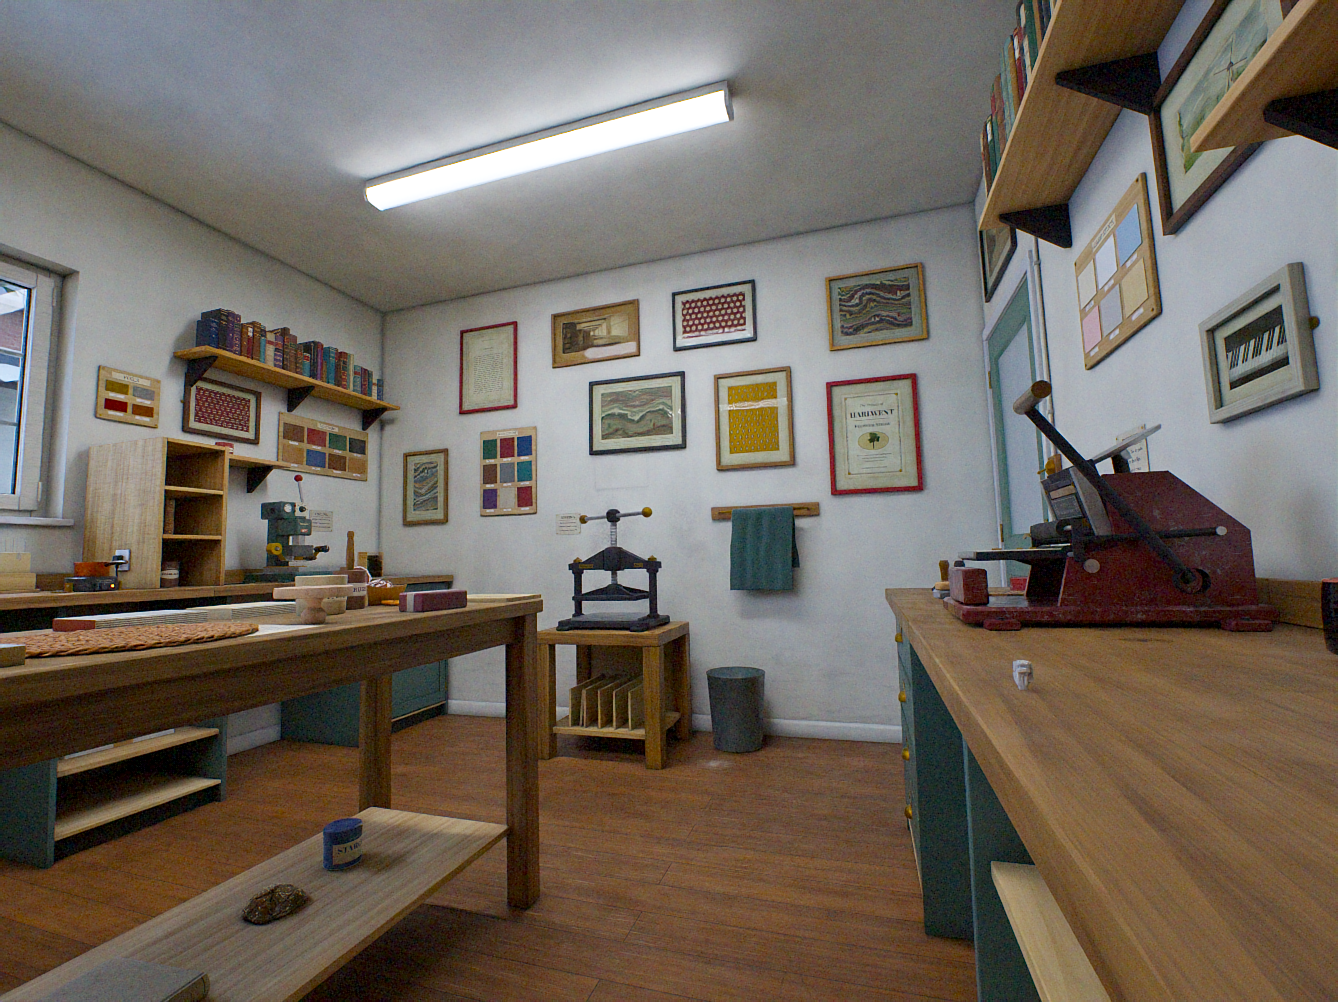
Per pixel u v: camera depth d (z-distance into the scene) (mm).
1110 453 1011
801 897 1674
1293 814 279
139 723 818
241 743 3133
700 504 3451
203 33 1988
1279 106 690
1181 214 1177
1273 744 377
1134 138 1386
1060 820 284
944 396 3088
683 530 3470
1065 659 693
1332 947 185
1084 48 1252
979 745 461
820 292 3331
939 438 3080
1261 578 982
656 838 2058
